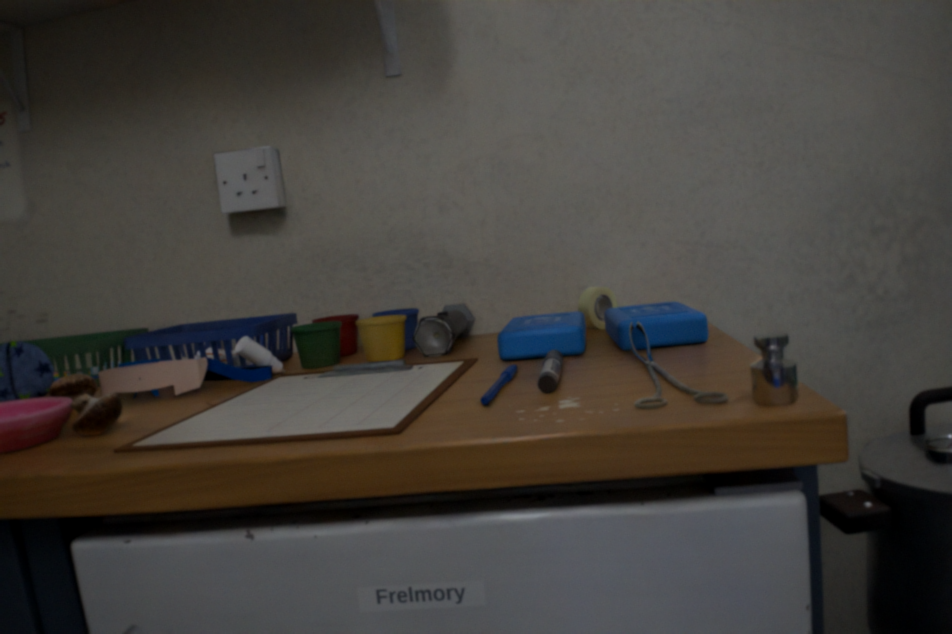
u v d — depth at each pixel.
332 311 1.175
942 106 1.048
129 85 1.174
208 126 1.167
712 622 0.544
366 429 0.594
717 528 0.536
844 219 1.079
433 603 0.565
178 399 0.855
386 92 1.132
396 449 0.547
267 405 0.736
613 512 0.544
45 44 1.183
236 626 0.585
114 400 0.702
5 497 0.586
